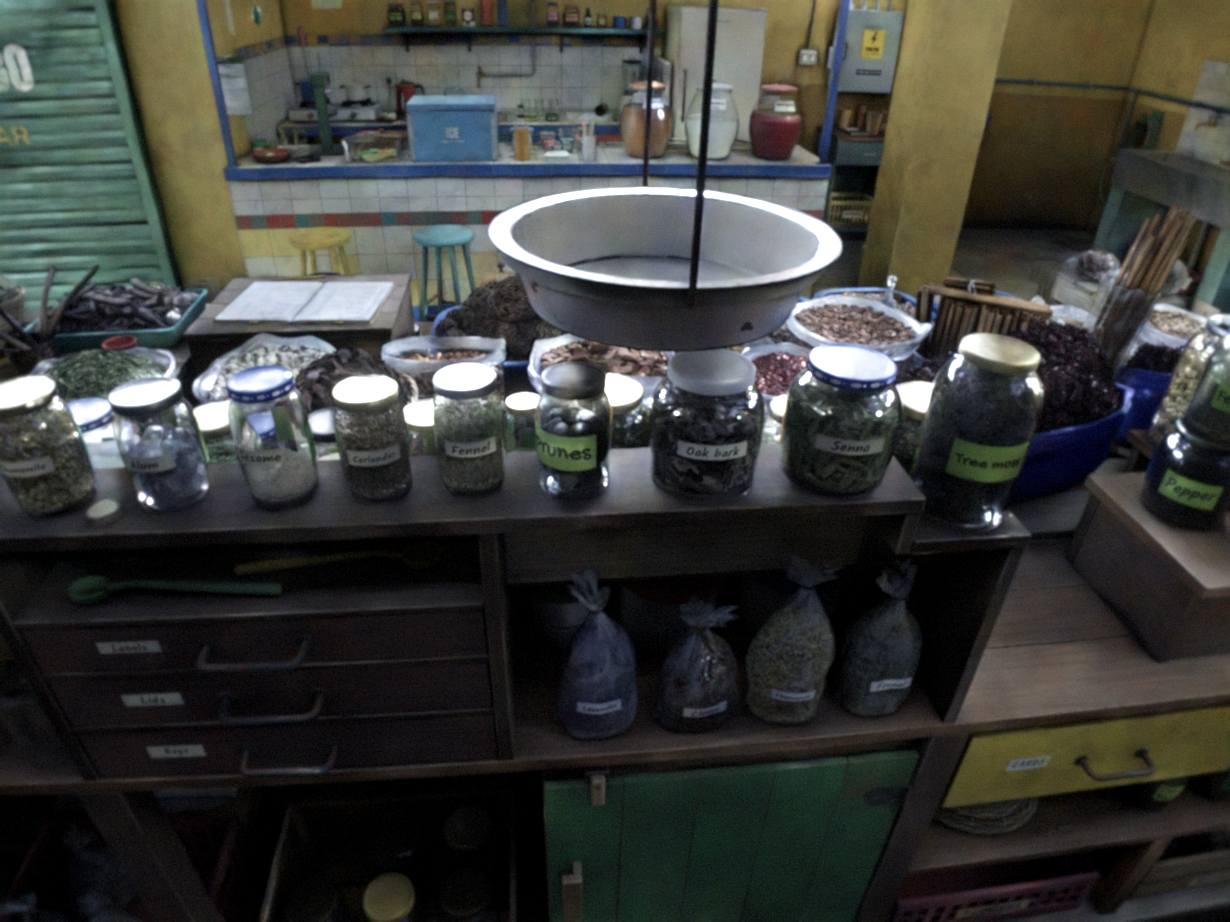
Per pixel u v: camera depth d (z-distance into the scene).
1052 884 1.482
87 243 3.969
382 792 1.641
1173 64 5.594
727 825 1.154
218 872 1.431
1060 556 1.404
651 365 1.725
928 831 1.401
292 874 1.498
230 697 0.902
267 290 2.038
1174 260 1.529
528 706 1.093
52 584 0.868
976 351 0.820
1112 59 5.941
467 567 0.918
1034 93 6.034
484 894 1.375
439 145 3.916
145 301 1.957
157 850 1.061
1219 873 1.568
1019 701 1.115
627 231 0.920
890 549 1.039
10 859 1.589
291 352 1.776
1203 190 4.853
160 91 3.666
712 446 0.784
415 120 3.839
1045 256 5.990
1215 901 1.570
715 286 0.639
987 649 1.204
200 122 3.764
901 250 4.532
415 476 0.863
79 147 3.732
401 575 0.902
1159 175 5.216
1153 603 1.185
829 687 1.134
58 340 1.876
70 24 3.453
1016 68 5.918
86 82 3.592
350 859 1.628
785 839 1.194
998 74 5.931
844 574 1.152
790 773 1.100
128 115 3.648
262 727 0.940
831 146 5.766
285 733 0.949
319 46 5.342
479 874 1.406
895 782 1.143
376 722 0.954
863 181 6.279
